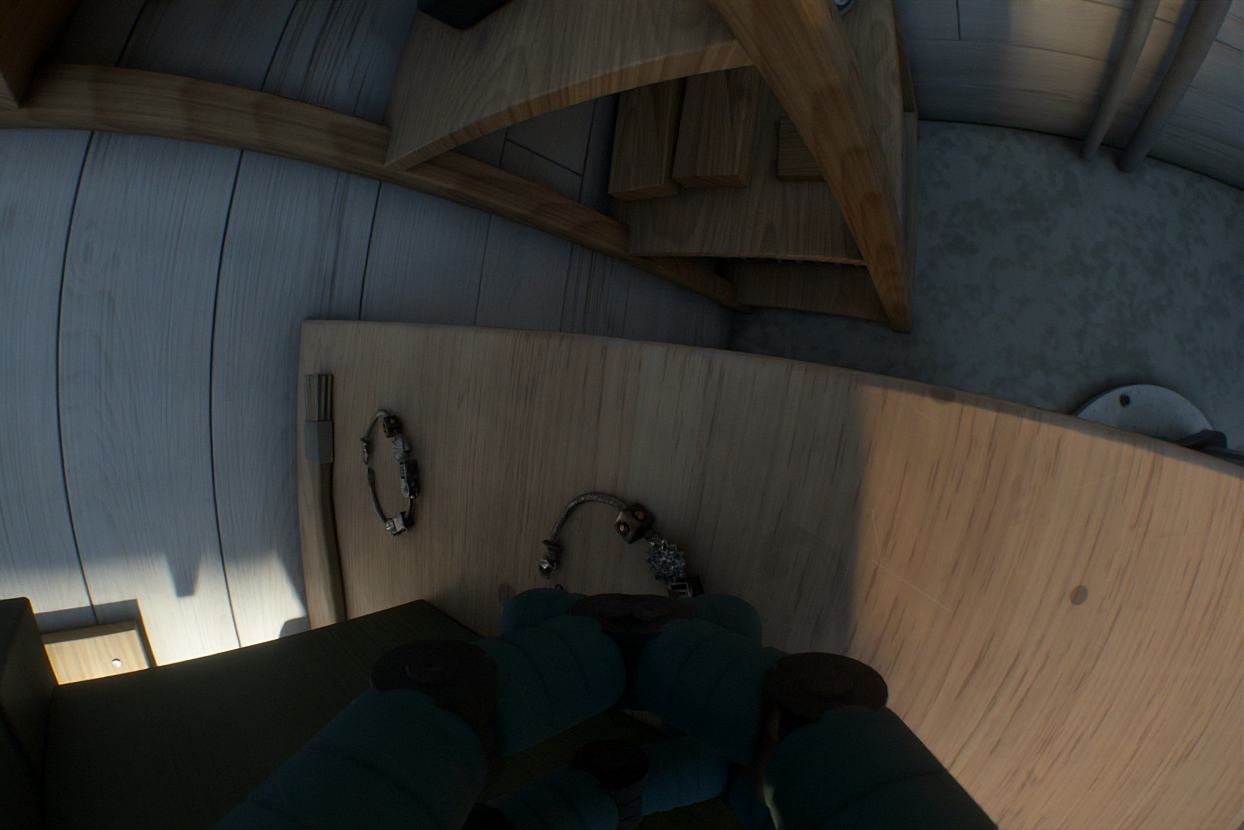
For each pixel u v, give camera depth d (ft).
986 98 1.815
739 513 0.417
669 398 0.455
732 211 1.710
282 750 0.348
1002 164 2.072
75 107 0.388
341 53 0.967
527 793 0.236
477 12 0.783
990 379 2.347
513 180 1.461
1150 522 0.193
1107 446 0.220
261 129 0.794
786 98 0.605
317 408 0.959
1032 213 2.011
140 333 0.791
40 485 0.598
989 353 2.337
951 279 2.441
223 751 0.314
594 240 1.859
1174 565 0.175
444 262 1.503
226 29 0.668
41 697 0.218
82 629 0.680
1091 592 0.225
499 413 0.609
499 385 0.606
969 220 2.300
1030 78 1.430
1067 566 0.240
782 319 3.201
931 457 0.312
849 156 0.744
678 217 1.859
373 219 1.267
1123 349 1.728
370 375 0.851
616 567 0.506
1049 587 0.249
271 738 0.360
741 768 0.267
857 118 0.604
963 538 0.297
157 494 0.894
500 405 0.607
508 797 0.232
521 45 0.745
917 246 2.552
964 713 0.285
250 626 1.159
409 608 0.725
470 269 1.595
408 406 0.758
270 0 0.718
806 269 2.695
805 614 0.380
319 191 1.091
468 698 0.164
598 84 0.667
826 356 3.028
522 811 0.217
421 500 0.749
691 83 1.618
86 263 0.619
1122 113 1.176
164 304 0.828
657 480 0.469
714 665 0.202
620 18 0.599
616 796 0.244
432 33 0.970
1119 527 0.212
